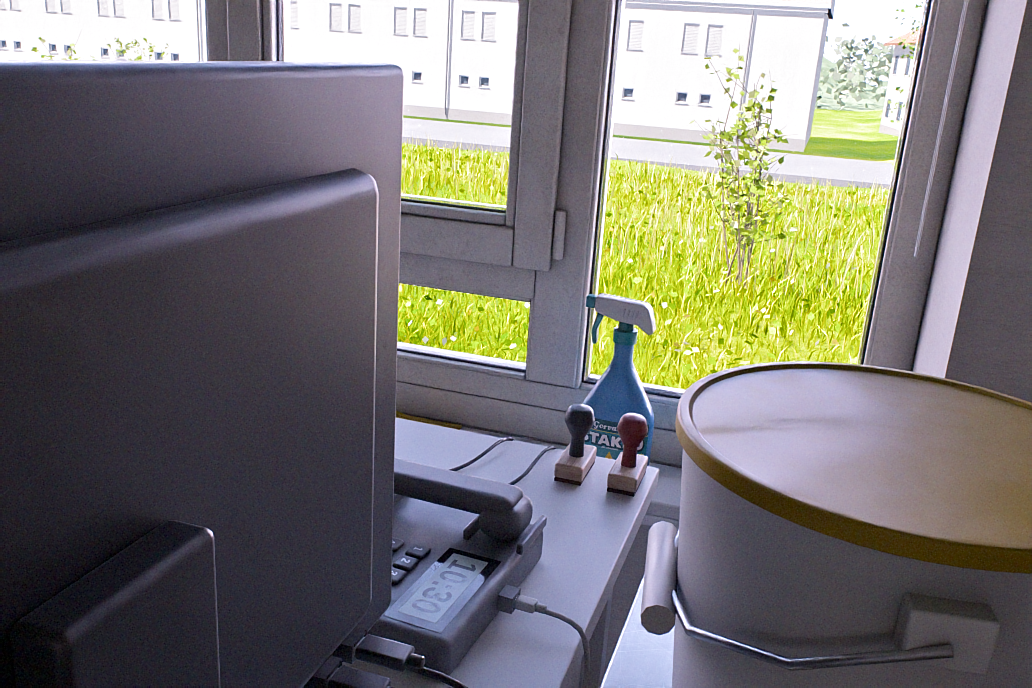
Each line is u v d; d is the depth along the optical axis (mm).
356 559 474
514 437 1480
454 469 957
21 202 269
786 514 350
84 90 285
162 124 320
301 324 385
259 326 355
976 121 1057
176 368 312
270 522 386
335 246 402
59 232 268
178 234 304
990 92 993
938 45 1149
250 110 367
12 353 245
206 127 343
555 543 834
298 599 421
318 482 421
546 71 1292
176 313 307
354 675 493
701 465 388
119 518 296
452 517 798
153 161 319
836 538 339
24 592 263
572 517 882
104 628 267
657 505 1299
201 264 316
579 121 1316
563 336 1414
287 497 397
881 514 344
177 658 303
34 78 267
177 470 321
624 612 1455
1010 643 341
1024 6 878
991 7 1086
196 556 304
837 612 352
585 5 1270
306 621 432
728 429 413
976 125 1053
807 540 351
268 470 378
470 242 1399
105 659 269
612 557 818
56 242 262
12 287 243
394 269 518
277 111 385
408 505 813
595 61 1286
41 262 253
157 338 300
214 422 337
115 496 293
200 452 332
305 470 408
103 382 280
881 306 1256
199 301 318
